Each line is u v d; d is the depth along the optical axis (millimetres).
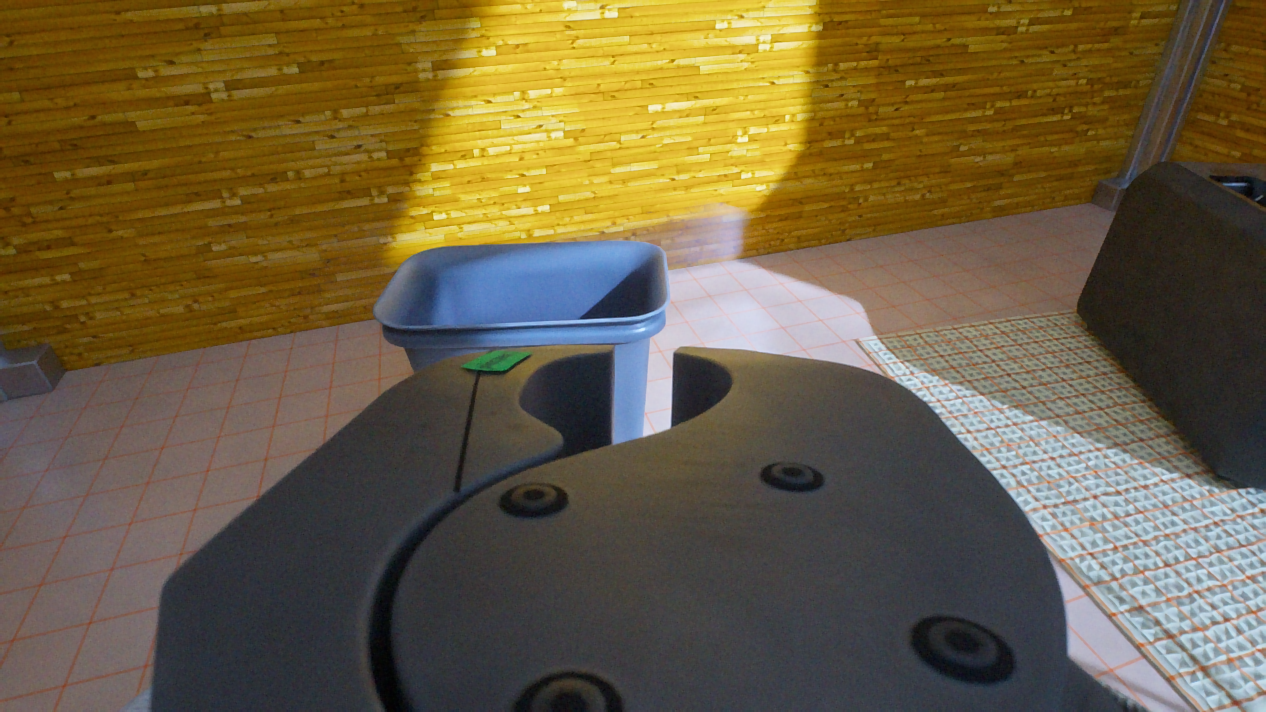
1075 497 488
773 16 698
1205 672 372
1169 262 549
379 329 724
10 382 624
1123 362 603
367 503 53
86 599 437
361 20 590
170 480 533
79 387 647
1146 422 556
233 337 706
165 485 528
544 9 630
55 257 614
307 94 608
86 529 490
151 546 475
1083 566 437
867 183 844
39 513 504
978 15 766
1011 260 825
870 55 753
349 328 728
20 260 606
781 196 817
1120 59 859
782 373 92
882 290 768
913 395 82
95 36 538
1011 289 762
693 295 769
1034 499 488
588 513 52
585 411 111
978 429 556
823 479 58
